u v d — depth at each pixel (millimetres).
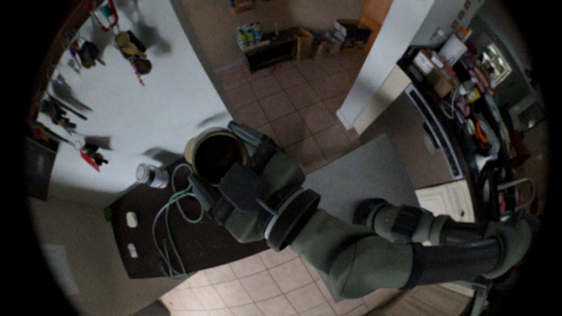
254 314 856
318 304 902
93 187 259
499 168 304
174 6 128
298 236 109
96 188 277
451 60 457
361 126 1209
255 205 123
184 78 258
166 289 486
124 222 372
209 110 392
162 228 387
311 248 104
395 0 346
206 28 1061
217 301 885
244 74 1663
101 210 353
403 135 788
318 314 856
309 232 107
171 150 441
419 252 72
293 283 989
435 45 520
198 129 436
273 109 1494
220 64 1576
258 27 1257
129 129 255
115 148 256
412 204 504
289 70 1674
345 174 553
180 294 858
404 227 269
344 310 855
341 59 1771
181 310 771
